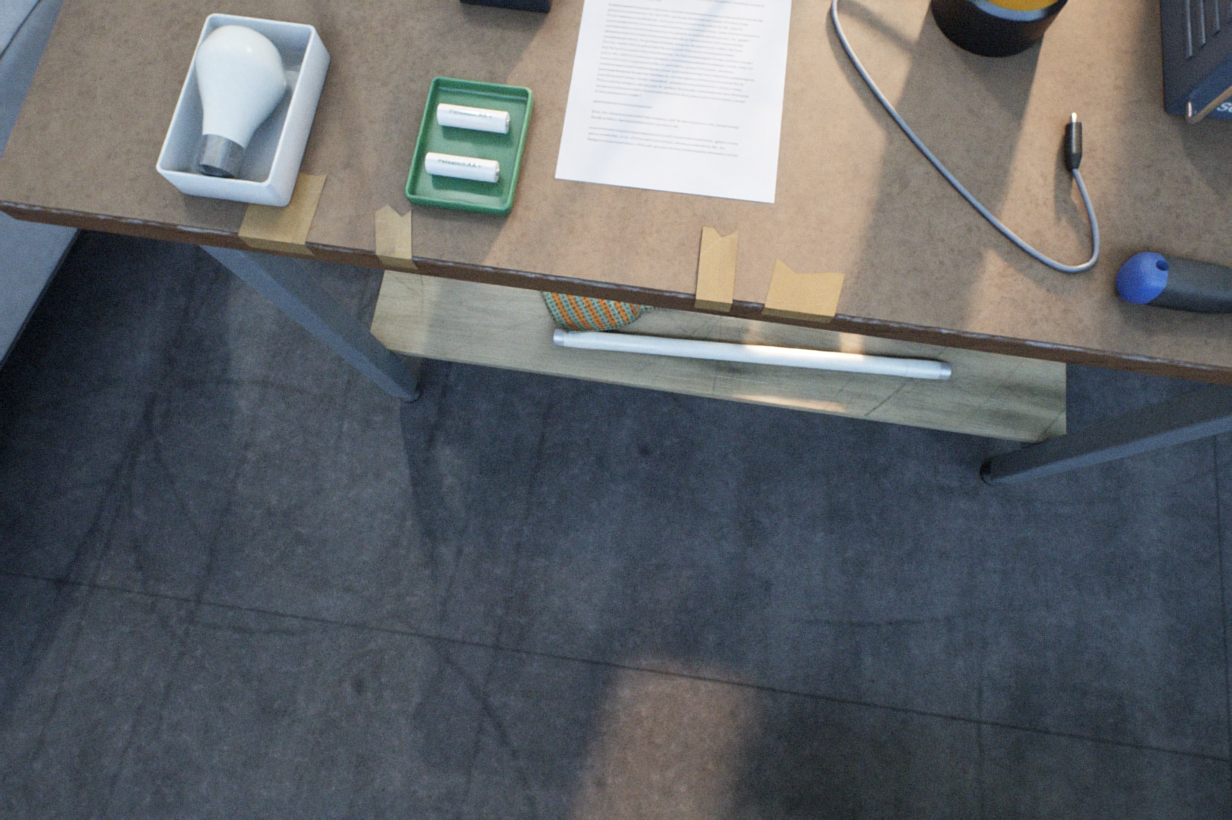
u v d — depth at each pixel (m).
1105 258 0.498
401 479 1.213
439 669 1.141
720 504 1.204
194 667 1.141
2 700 1.129
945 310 0.489
